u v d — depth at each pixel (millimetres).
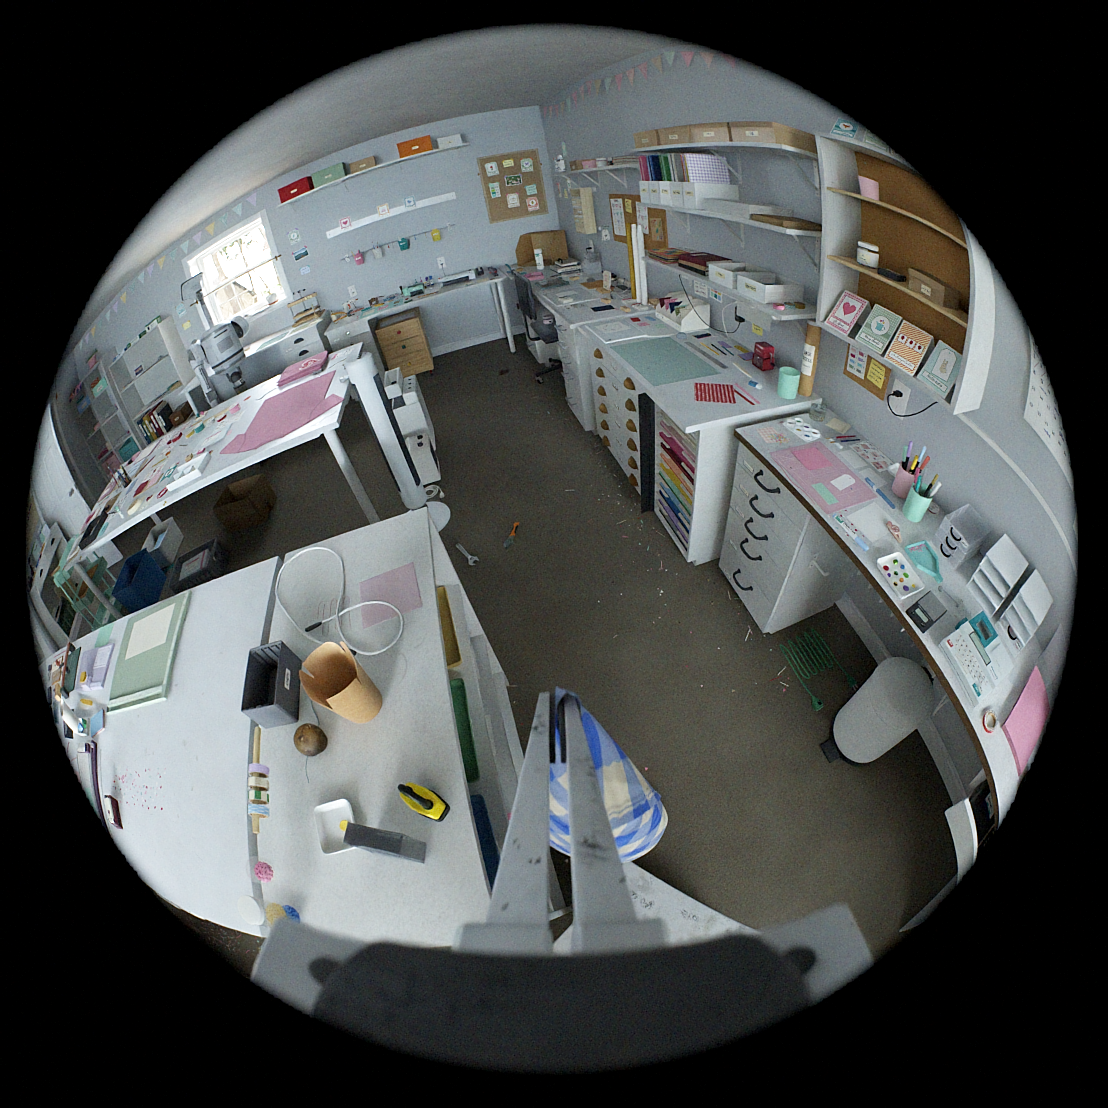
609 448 2525
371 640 792
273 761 631
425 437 2576
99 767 572
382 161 2722
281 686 670
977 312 526
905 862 886
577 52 1130
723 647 1653
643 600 1869
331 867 501
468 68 1245
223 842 513
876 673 1093
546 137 2881
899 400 1054
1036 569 624
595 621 1834
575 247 3454
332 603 871
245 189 2199
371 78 963
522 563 2114
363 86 1053
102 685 761
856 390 1238
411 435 2792
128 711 710
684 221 1792
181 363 3154
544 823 93
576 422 2909
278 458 3356
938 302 650
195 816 542
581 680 1659
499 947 55
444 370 3930
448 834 537
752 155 1107
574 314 2327
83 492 2929
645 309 2257
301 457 3267
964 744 953
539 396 3245
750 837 1148
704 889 1061
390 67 883
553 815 241
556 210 3497
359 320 3265
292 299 3370
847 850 1014
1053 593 547
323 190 2736
